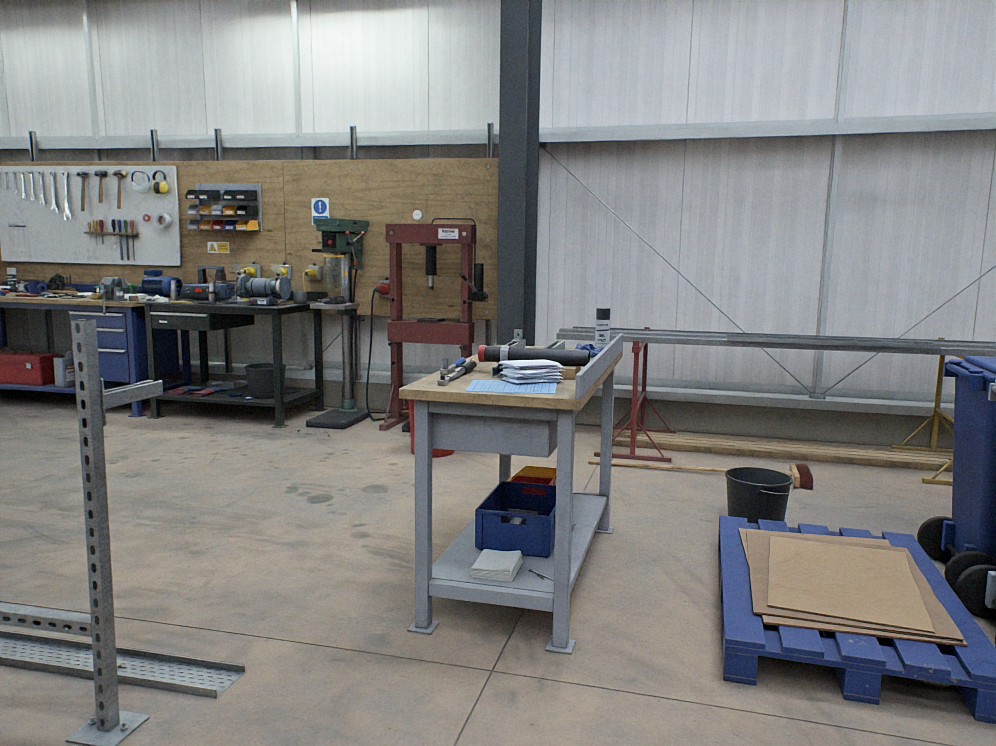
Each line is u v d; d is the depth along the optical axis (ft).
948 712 7.816
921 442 18.118
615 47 19.122
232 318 20.287
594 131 19.518
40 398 22.552
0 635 9.055
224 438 18.179
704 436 18.362
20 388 21.155
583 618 9.572
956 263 17.981
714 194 19.044
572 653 8.749
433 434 8.992
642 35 18.929
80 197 22.408
